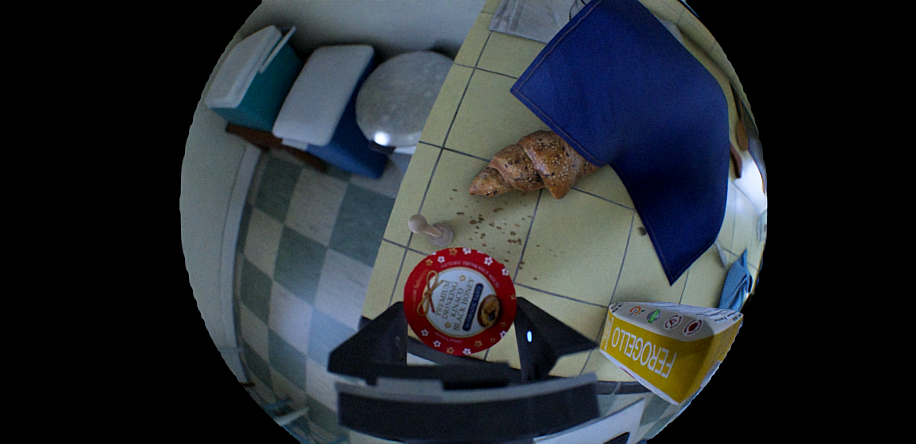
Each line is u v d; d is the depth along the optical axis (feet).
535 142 0.868
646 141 0.881
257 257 4.059
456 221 0.987
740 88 0.972
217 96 1.761
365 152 3.390
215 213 3.346
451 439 0.238
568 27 0.626
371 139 2.355
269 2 1.548
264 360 3.697
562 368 0.882
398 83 2.317
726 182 0.792
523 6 1.120
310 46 2.947
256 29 2.194
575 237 0.960
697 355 0.316
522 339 0.531
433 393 0.278
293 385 3.612
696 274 0.901
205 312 2.550
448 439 0.238
